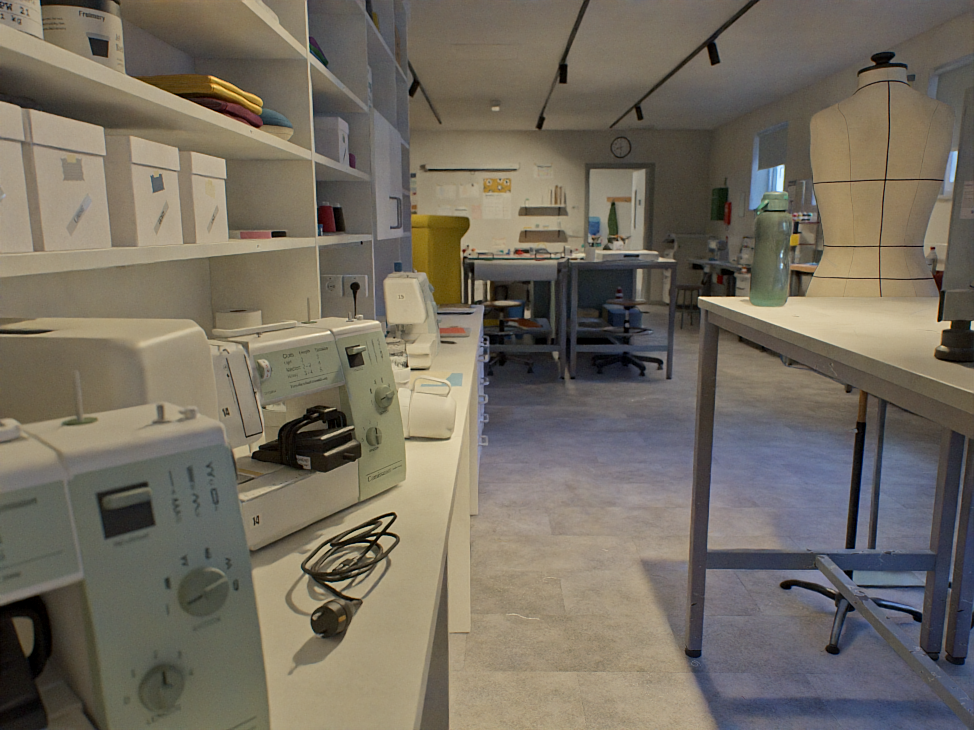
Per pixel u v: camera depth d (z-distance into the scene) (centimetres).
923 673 154.8
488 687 198.2
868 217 204.3
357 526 106.1
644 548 283.2
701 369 196.9
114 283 154.2
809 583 243.2
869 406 506.0
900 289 202.9
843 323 144.0
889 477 363.5
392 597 92.0
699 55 635.6
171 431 59.3
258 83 196.0
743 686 198.8
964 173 440.7
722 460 389.5
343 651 80.4
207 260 203.3
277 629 84.8
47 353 72.5
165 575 57.1
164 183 116.3
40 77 90.9
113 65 102.9
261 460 115.9
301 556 103.5
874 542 262.4
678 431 444.6
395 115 364.7
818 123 205.6
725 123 1049.0
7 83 94.9
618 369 637.7
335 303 299.4
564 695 194.8
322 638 82.9
